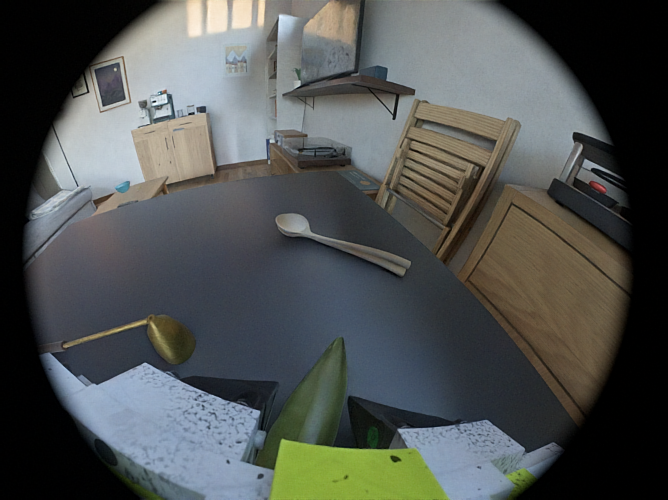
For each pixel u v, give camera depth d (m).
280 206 0.311
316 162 1.145
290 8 1.494
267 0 1.330
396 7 0.530
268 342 0.144
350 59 0.738
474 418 0.097
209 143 2.074
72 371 0.080
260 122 2.495
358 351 0.144
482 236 0.259
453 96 0.550
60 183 1.404
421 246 0.254
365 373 0.130
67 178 1.445
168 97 1.556
